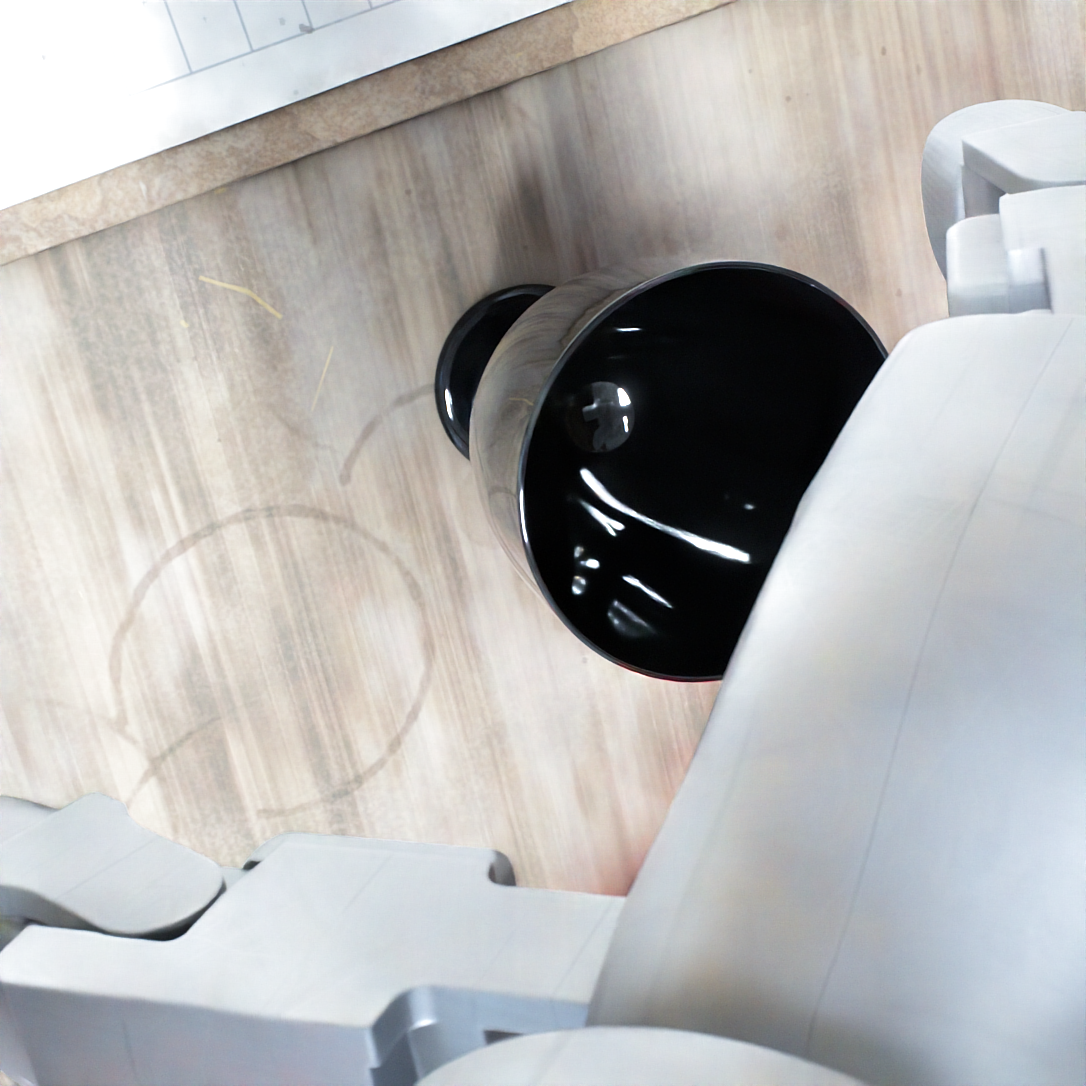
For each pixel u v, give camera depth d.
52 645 0.371
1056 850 0.120
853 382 0.329
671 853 0.132
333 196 0.369
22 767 0.374
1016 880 0.120
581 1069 0.110
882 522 0.142
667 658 0.323
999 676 0.128
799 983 0.119
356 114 0.363
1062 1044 0.114
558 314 0.312
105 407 0.364
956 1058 0.113
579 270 0.389
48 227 0.350
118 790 0.382
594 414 0.369
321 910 0.161
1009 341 0.160
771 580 0.146
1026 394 0.151
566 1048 0.112
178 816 0.387
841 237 0.407
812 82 0.396
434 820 0.406
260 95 0.355
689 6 0.380
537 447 0.365
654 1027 0.122
